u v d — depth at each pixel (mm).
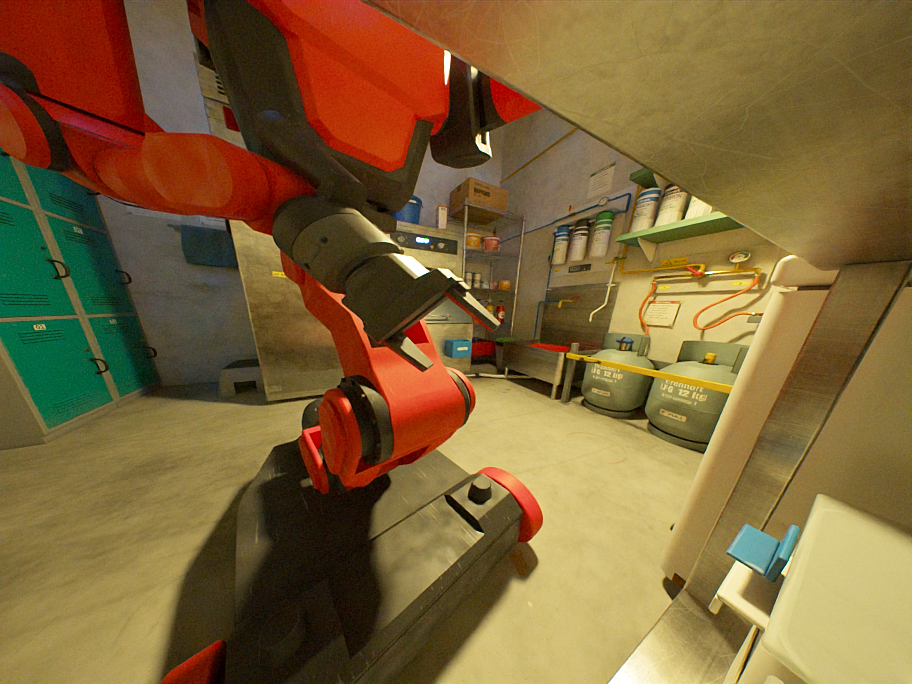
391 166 323
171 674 270
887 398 262
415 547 405
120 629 398
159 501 654
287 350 1240
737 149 74
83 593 446
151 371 1438
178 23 1194
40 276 933
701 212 959
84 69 223
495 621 420
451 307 1619
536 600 451
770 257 912
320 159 183
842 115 61
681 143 72
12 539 542
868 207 111
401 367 286
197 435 982
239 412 1197
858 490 282
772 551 204
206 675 259
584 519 629
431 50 282
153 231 1342
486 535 431
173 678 263
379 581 353
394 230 385
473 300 211
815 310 295
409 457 438
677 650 305
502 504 485
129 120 258
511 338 2118
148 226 1329
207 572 485
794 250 186
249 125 280
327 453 288
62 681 343
